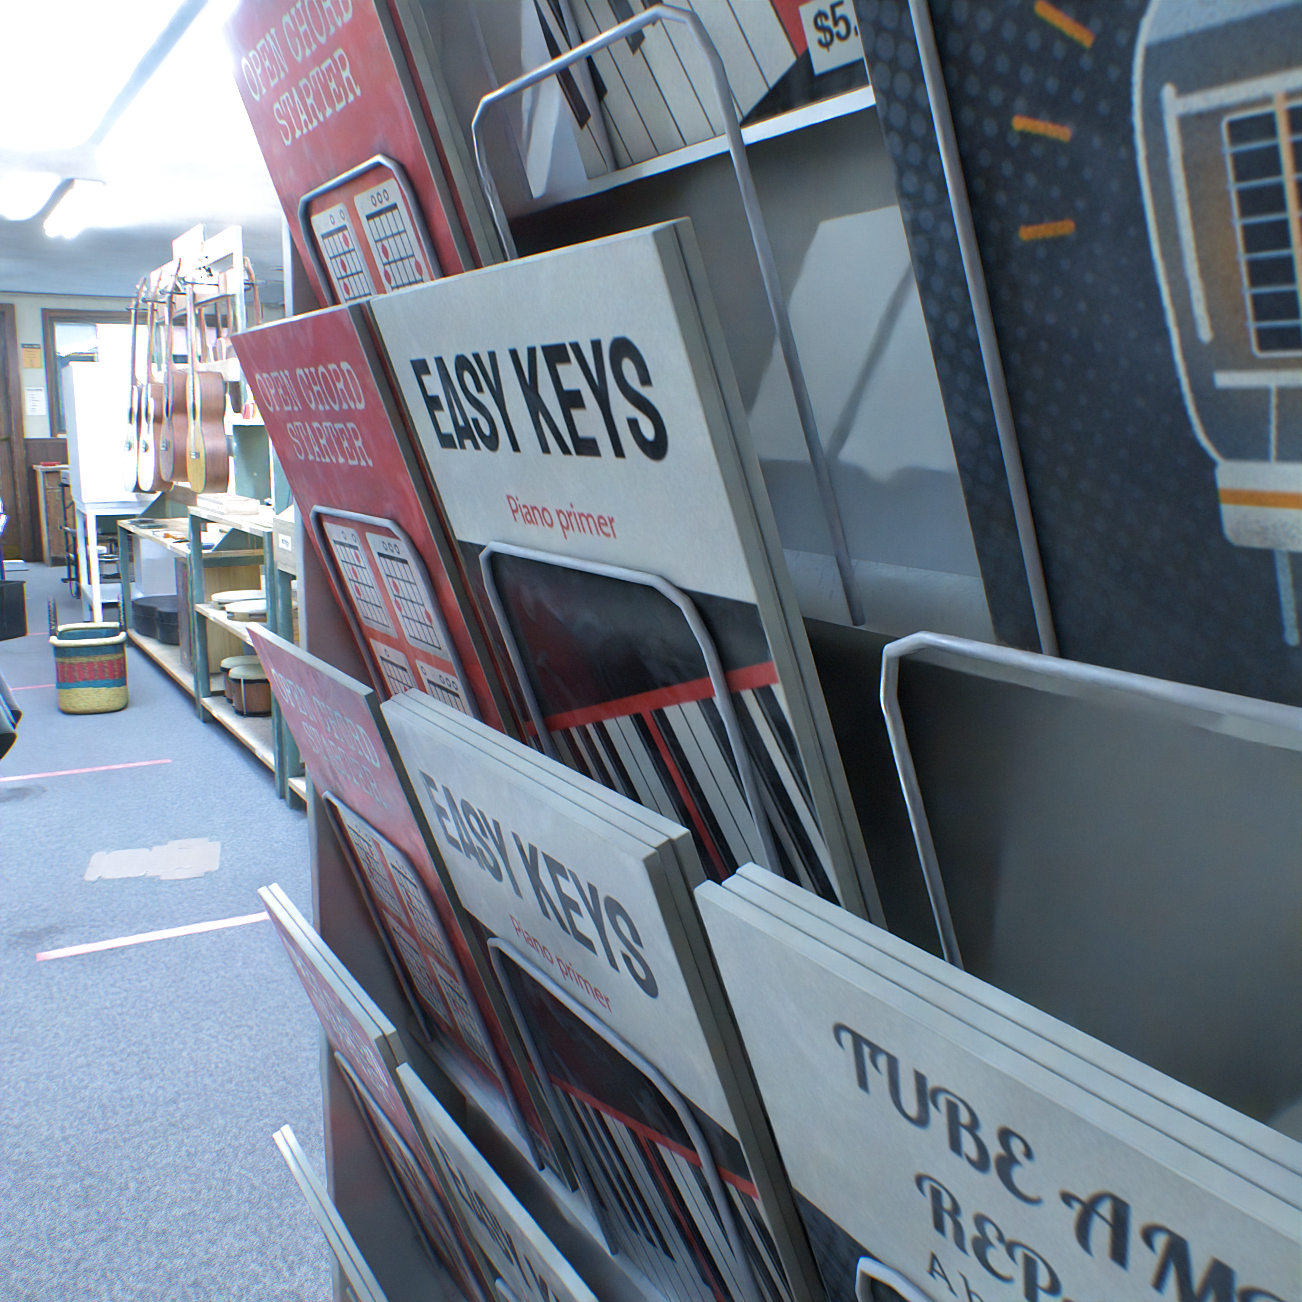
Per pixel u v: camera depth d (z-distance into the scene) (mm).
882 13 308
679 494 374
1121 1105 227
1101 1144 225
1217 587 299
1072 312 300
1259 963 350
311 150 666
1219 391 276
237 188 5546
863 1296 353
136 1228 1839
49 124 4310
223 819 3742
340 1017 701
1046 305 306
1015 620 364
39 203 5899
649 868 363
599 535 432
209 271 5563
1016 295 312
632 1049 450
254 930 2930
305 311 770
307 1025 2471
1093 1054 240
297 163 691
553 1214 795
